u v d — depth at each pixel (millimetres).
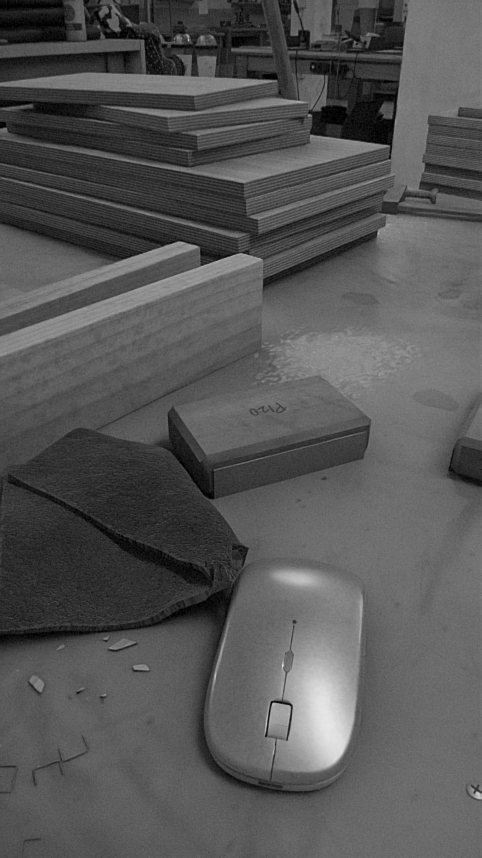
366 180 722
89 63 2073
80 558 308
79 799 229
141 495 330
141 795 230
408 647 285
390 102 9046
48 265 710
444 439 424
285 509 364
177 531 314
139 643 287
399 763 240
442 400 466
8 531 304
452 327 573
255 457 370
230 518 358
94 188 709
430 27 1512
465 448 375
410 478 388
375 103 4649
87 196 720
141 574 310
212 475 363
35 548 303
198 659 280
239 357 518
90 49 2004
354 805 227
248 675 251
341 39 4259
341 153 693
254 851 214
